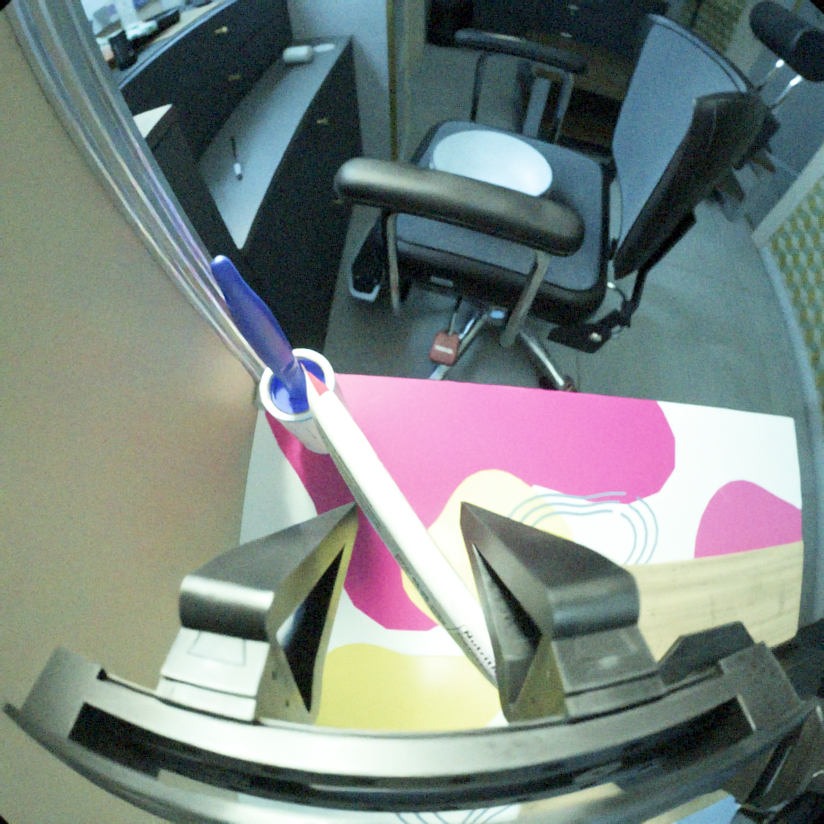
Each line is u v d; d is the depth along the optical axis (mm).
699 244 1352
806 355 1115
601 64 1126
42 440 113
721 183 1295
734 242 1380
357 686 288
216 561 77
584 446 351
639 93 516
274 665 65
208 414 265
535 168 682
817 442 1035
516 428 357
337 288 1239
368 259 1044
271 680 62
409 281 768
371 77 951
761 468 342
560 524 331
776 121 276
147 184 133
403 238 671
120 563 163
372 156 1283
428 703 283
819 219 892
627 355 1176
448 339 774
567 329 693
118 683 51
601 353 1176
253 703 52
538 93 1152
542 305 668
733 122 237
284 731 50
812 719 105
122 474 170
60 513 122
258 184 561
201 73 484
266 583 71
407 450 351
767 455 346
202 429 257
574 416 360
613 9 1269
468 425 357
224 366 284
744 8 641
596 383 1145
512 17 1537
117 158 109
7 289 85
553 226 401
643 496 336
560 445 352
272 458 348
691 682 52
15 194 74
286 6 658
